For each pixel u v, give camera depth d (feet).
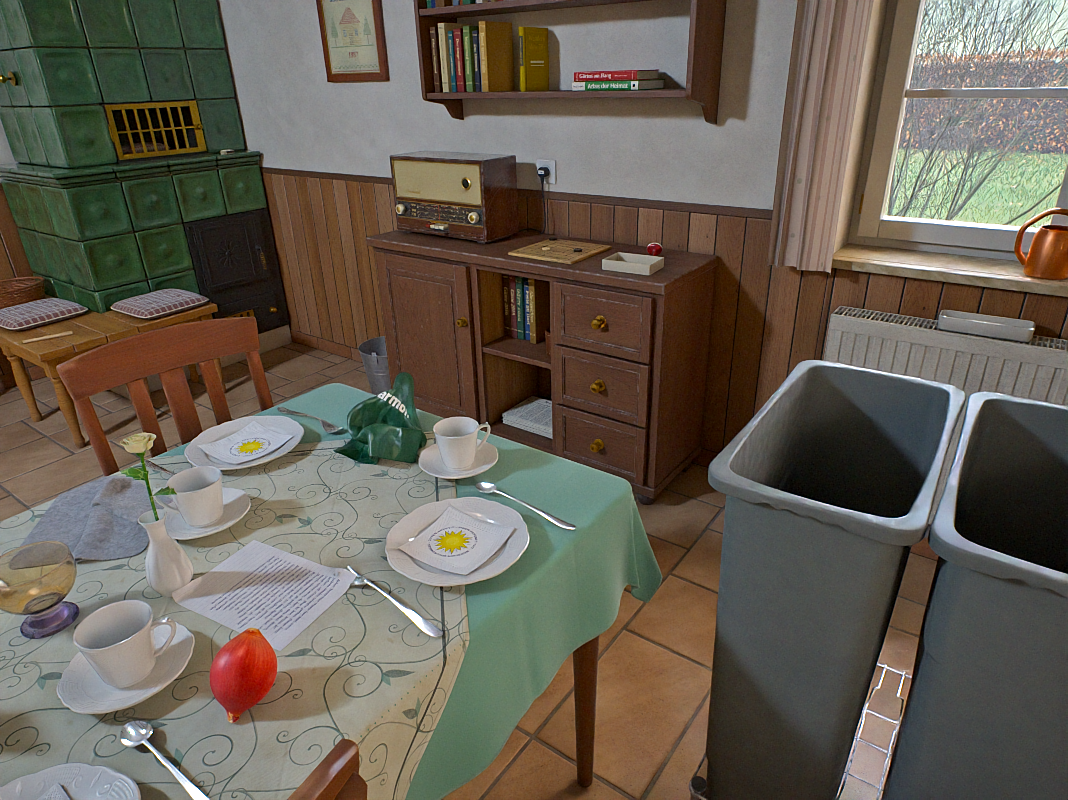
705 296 7.596
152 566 3.011
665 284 6.628
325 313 12.316
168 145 11.918
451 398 9.076
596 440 7.863
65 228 10.065
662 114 7.407
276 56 10.666
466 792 4.836
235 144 11.732
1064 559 3.861
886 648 5.927
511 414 9.048
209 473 3.630
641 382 7.184
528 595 3.145
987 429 3.833
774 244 6.970
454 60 8.147
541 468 4.034
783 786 3.721
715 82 6.841
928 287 6.483
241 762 2.337
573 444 8.106
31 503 8.350
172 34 10.549
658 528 7.563
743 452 3.445
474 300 8.274
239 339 5.183
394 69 9.371
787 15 6.375
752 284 7.480
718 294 7.754
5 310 10.045
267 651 2.529
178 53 10.655
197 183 11.063
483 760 2.999
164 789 2.255
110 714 2.530
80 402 4.543
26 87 9.715
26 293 10.616
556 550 3.338
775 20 6.447
